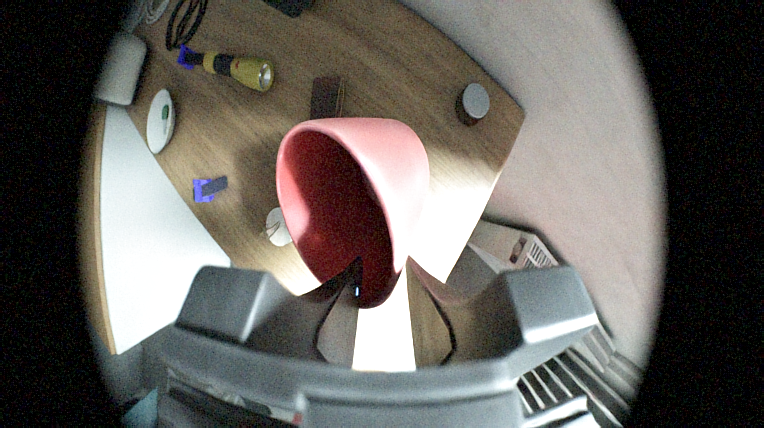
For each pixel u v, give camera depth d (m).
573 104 0.152
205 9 0.238
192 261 0.831
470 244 0.845
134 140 0.446
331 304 0.071
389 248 0.165
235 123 0.252
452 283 1.050
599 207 0.211
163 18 0.245
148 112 0.243
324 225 0.177
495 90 0.221
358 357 0.267
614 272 0.262
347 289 0.093
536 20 0.124
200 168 0.263
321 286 0.086
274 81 0.242
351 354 0.106
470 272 1.037
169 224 0.668
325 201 0.179
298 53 0.236
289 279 0.264
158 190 0.589
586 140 0.166
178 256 0.737
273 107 0.245
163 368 1.362
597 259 0.295
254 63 0.209
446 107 0.229
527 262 0.450
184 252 0.772
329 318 0.065
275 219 0.242
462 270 1.039
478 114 0.201
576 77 0.129
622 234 0.191
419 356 0.095
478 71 0.221
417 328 0.100
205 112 0.254
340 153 0.175
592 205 0.223
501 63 0.197
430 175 0.238
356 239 0.184
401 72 0.229
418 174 0.130
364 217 0.200
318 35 0.232
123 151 0.410
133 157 0.454
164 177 0.609
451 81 0.225
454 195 0.238
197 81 0.251
